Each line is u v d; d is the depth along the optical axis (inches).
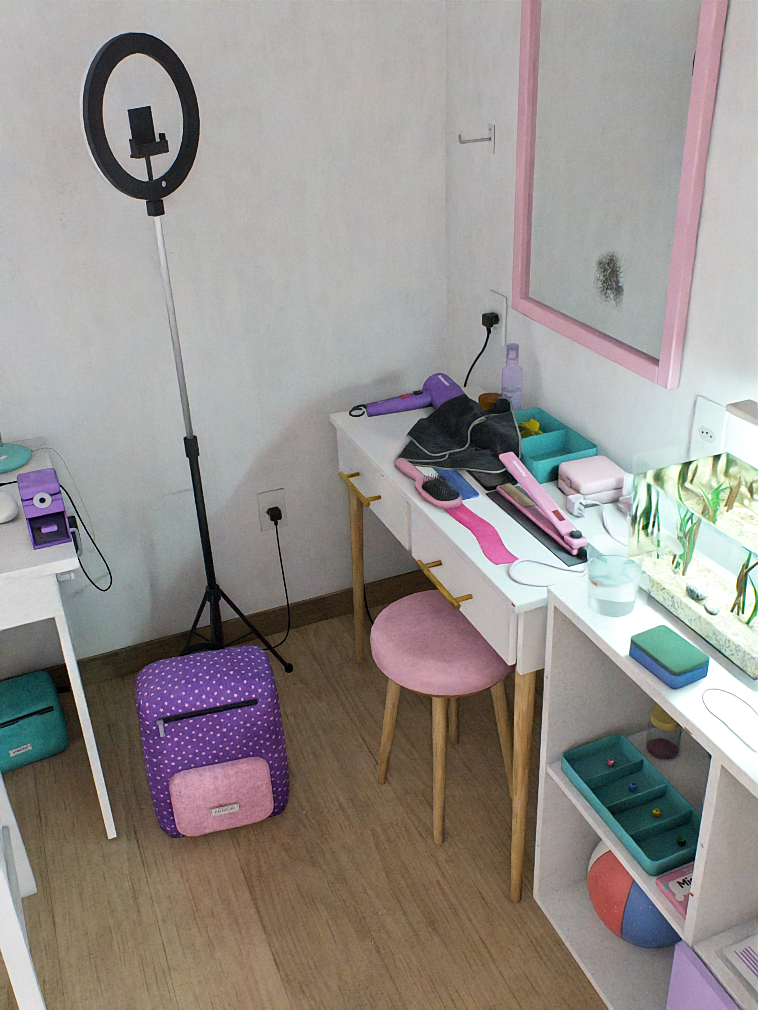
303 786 88.21
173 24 78.71
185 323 89.75
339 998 69.93
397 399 87.50
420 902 76.74
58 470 91.21
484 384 95.50
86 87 68.16
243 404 95.59
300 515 103.89
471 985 70.40
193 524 99.30
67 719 97.76
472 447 81.61
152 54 72.08
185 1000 70.35
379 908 76.41
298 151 86.93
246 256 89.23
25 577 68.29
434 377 88.53
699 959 53.90
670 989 56.55
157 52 72.44
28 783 90.14
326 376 97.80
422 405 87.87
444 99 90.09
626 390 73.54
